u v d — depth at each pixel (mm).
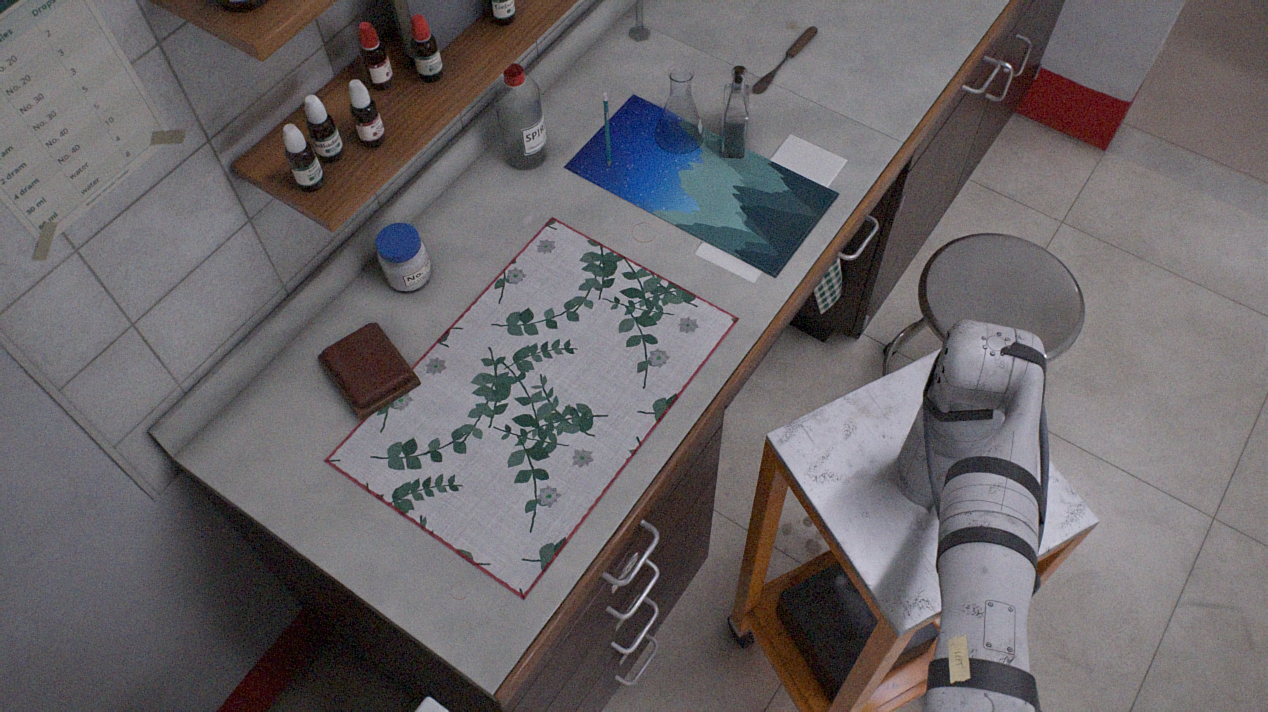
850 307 2383
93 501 1401
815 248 1649
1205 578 2239
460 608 1352
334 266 1574
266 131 1338
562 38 1813
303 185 1272
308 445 1482
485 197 1718
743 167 1739
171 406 1440
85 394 1296
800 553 2286
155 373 1382
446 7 1376
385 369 1506
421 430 1489
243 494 1443
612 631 1741
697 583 2255
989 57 2051
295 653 2115
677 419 1492
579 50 1873
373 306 1606
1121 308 2610
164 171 1230
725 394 1514
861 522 1373
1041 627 2190
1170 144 2894
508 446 1473
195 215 1305
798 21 1927
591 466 1454
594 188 1724
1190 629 2182
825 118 1797
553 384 1525
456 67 1395
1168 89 3006
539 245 1661
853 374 2523
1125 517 2316
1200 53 3081
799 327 2585
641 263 1640
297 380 1539
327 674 2167
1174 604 2210
